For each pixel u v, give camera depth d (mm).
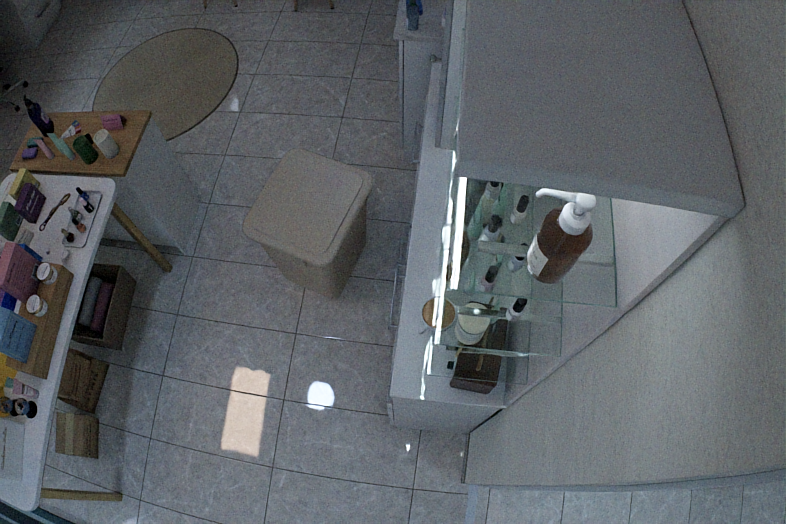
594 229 761
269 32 3146
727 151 380
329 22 3165
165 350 2302
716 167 373
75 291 1622
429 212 1592
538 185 390
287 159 2084
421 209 1597
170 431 2145
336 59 3015
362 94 2891
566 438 791
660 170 371
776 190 314
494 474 1373
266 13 3233
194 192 2531
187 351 2300
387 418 2173
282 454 2111
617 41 432
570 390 819
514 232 1542
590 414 699
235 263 2478
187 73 3017
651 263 533
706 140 385
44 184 1818
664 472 437
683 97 404
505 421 1352
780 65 299
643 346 553
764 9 310
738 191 364
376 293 2405
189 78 2997
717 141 385
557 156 376
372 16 3180
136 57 3120
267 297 2405
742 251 362
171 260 2491
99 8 3433
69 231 1718
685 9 462
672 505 1946
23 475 1345
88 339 2151
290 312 2374
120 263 2490
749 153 355
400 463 2093
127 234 2393
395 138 2757
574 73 412
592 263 664
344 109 2847
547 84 406
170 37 3182
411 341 1431
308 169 2057
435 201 1608
